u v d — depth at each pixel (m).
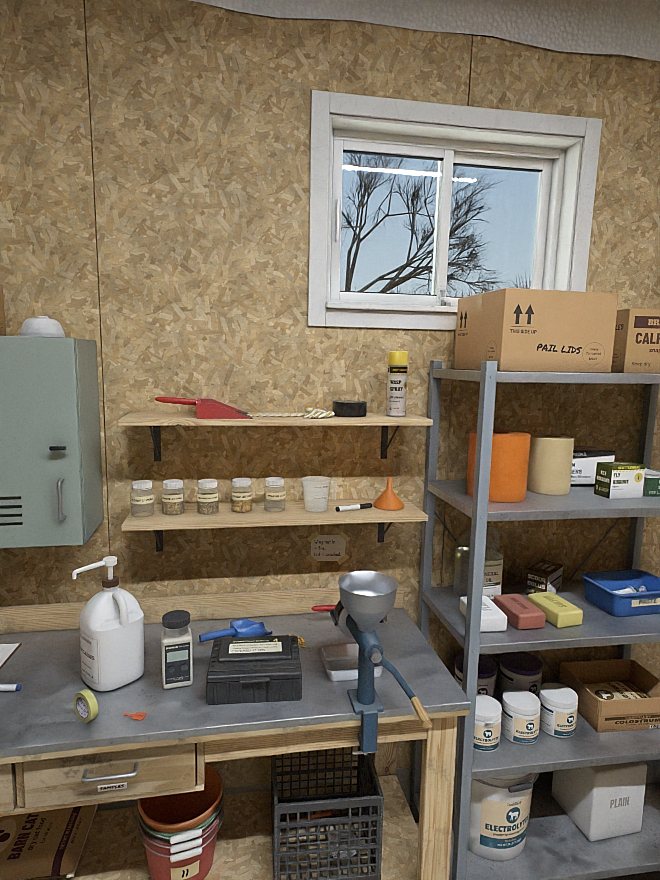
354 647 1.725
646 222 2.065
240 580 1.997
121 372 1.819
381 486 2.039
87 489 1.658
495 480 1.727
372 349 1.955
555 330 1.646
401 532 2.080
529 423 2.105
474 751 1.834
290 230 1.846
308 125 1.807
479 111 1.884
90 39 1.665
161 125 1.732
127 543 1.906
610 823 2.008
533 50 1.898
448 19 1.830
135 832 1.872
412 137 1.953
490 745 1.823
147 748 1.407
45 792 1.377
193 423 1.643
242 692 1.483
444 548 2.121
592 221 2.027
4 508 1.563
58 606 1.857
